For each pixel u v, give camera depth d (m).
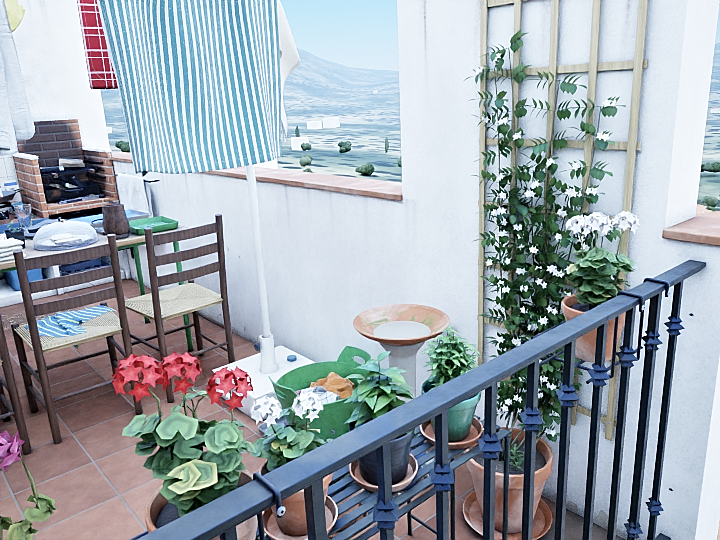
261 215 3.187
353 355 2.709
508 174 1.938
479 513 2.047
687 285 1.586
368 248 2.565
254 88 1.404
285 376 2.644
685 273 1.459
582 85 1.623
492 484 1.074
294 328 3.187
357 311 2.725
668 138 1.540
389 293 2.525
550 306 1.853
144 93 1.231
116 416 2.819
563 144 1.716
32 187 4.559
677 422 1.690
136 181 4.238
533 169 1.863
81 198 4.696
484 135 1.953
